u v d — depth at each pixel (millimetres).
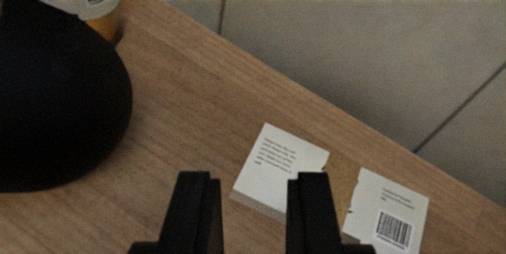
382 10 302
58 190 282
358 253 72
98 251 267
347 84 366
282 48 378
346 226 288
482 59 288
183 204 71
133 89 332
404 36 307
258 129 334
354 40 332
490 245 318
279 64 394
